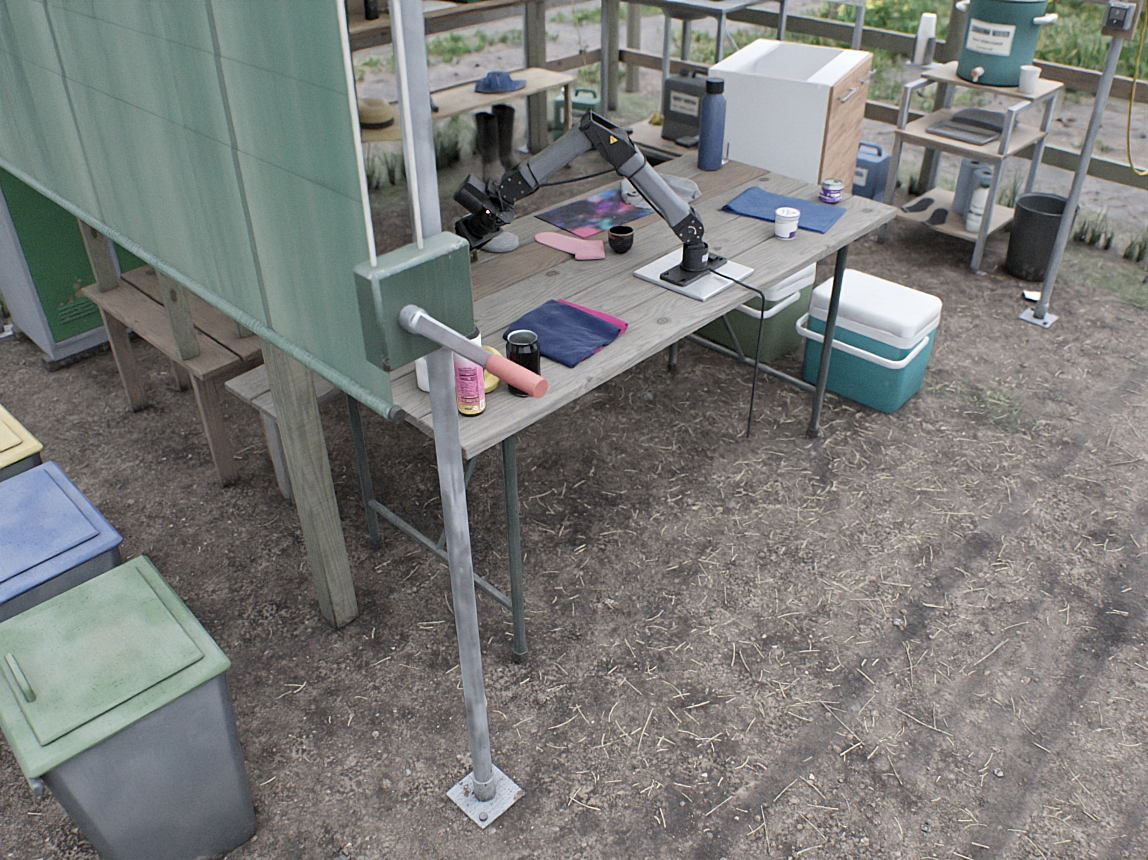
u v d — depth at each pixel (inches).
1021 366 132.11
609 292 86.91
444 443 55.44
